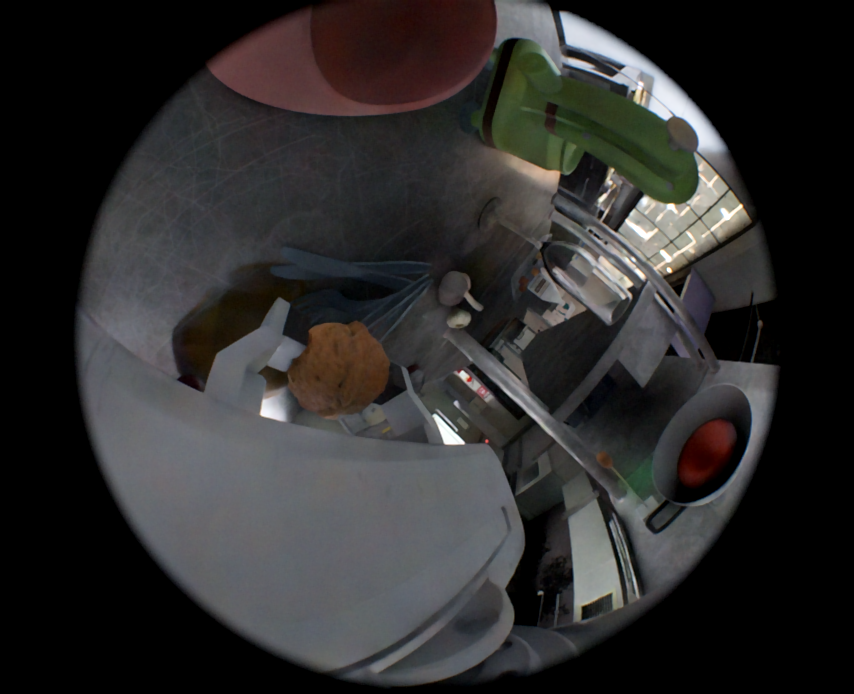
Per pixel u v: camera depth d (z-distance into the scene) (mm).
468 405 4558
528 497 1687
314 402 68
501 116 87
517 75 55
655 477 121
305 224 107
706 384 191
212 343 97
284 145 61
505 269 491
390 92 53
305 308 155
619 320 393
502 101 77
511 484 1990
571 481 1489
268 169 65
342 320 181
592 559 511
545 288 909
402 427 96
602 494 1243
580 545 710
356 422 1746
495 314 815
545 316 3346
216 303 88
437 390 3496
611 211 1305
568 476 1535
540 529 1540
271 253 102
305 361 64
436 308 353
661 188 51
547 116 76
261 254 97
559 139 121
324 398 66
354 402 74
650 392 443
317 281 147
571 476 1521
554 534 1298
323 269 134
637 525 159
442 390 4959
